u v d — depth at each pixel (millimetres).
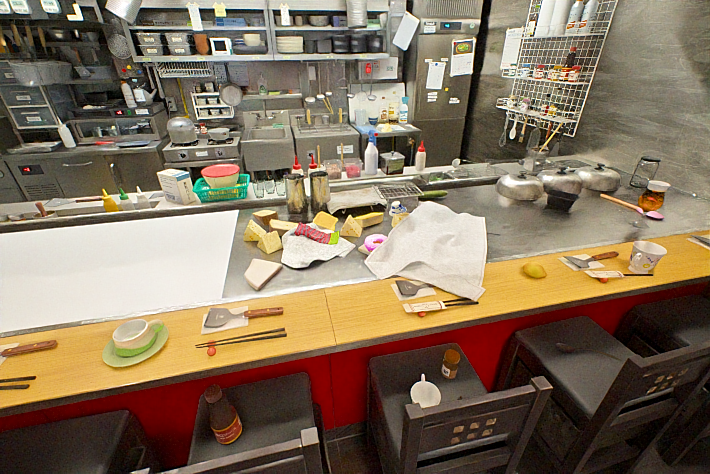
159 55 2661
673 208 1561
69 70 2565
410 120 3503
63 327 914
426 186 1850
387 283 1074
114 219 1550
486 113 3268
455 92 3391
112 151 2649
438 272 1117
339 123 3397
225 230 1406
